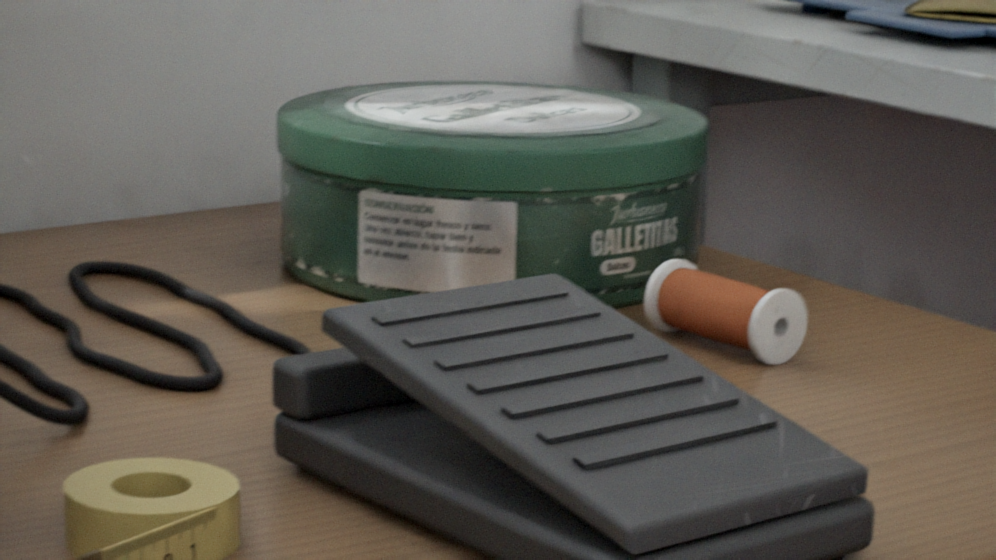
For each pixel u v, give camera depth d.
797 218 1.273
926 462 0.700
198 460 0.685
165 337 0.817
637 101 0.954
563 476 0.577
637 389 0.629
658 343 0.664
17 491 0.650
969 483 0.681
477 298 0.675
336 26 1.072
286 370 0.667
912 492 0.672
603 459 0.585
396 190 0.857
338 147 0.866
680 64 1.134
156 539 0.579
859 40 1.029
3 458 0.679
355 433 0.656
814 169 1.274
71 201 1.008
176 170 1.037
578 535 0.577
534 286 0.690
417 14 1.097
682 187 0.893
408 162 0.851
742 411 0.629
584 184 0.854
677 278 0.834
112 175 1.018
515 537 0.588
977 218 1.364
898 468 0.694
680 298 0.828
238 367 0.786
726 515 0.576
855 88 0.998
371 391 0.677
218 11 1.033
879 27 1.081
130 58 1.011
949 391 0.779
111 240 0.974
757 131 1.242
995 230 1.376
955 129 1.336
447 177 0.848
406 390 0.625
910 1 1.106
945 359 0.820
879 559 0.615
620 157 0.859
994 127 0.934
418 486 0.621
